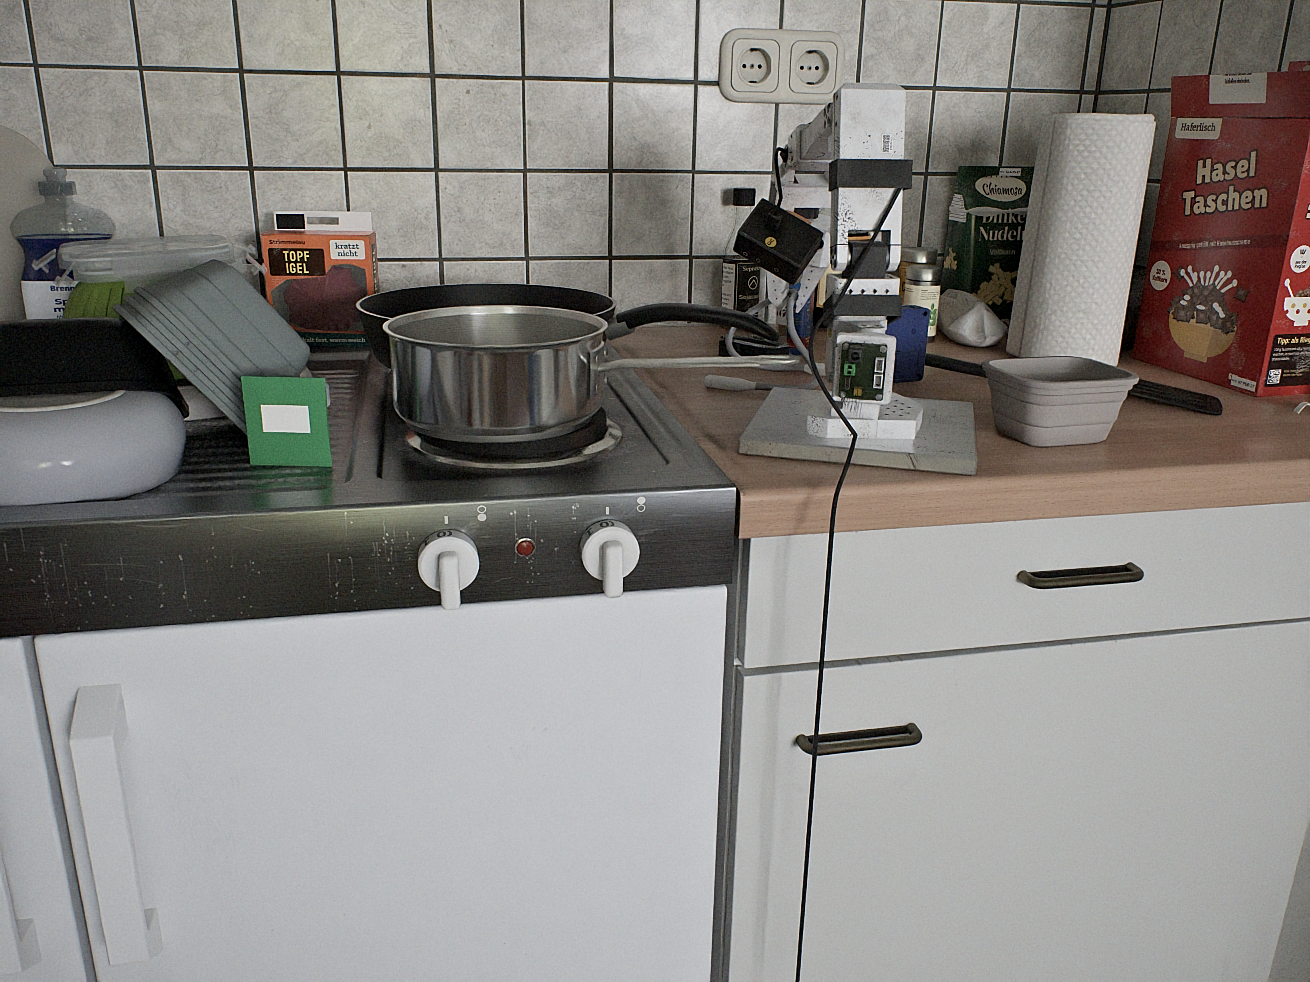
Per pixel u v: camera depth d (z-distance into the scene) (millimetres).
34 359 734
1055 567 838
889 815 881
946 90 1317
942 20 1289
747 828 854
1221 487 826
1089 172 1072
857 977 930
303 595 700
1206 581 874
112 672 694
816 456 807
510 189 1245
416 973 819
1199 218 1086
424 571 695
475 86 1201
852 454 771
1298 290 1005
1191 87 1077
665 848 831
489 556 719
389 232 1231
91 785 679
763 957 900
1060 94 1349
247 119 1164
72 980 759
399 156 1208
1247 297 1034
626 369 1076
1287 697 933
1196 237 1092
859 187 843
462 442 791
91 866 698
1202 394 1018
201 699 712
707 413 940
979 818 902
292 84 1162
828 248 1038
